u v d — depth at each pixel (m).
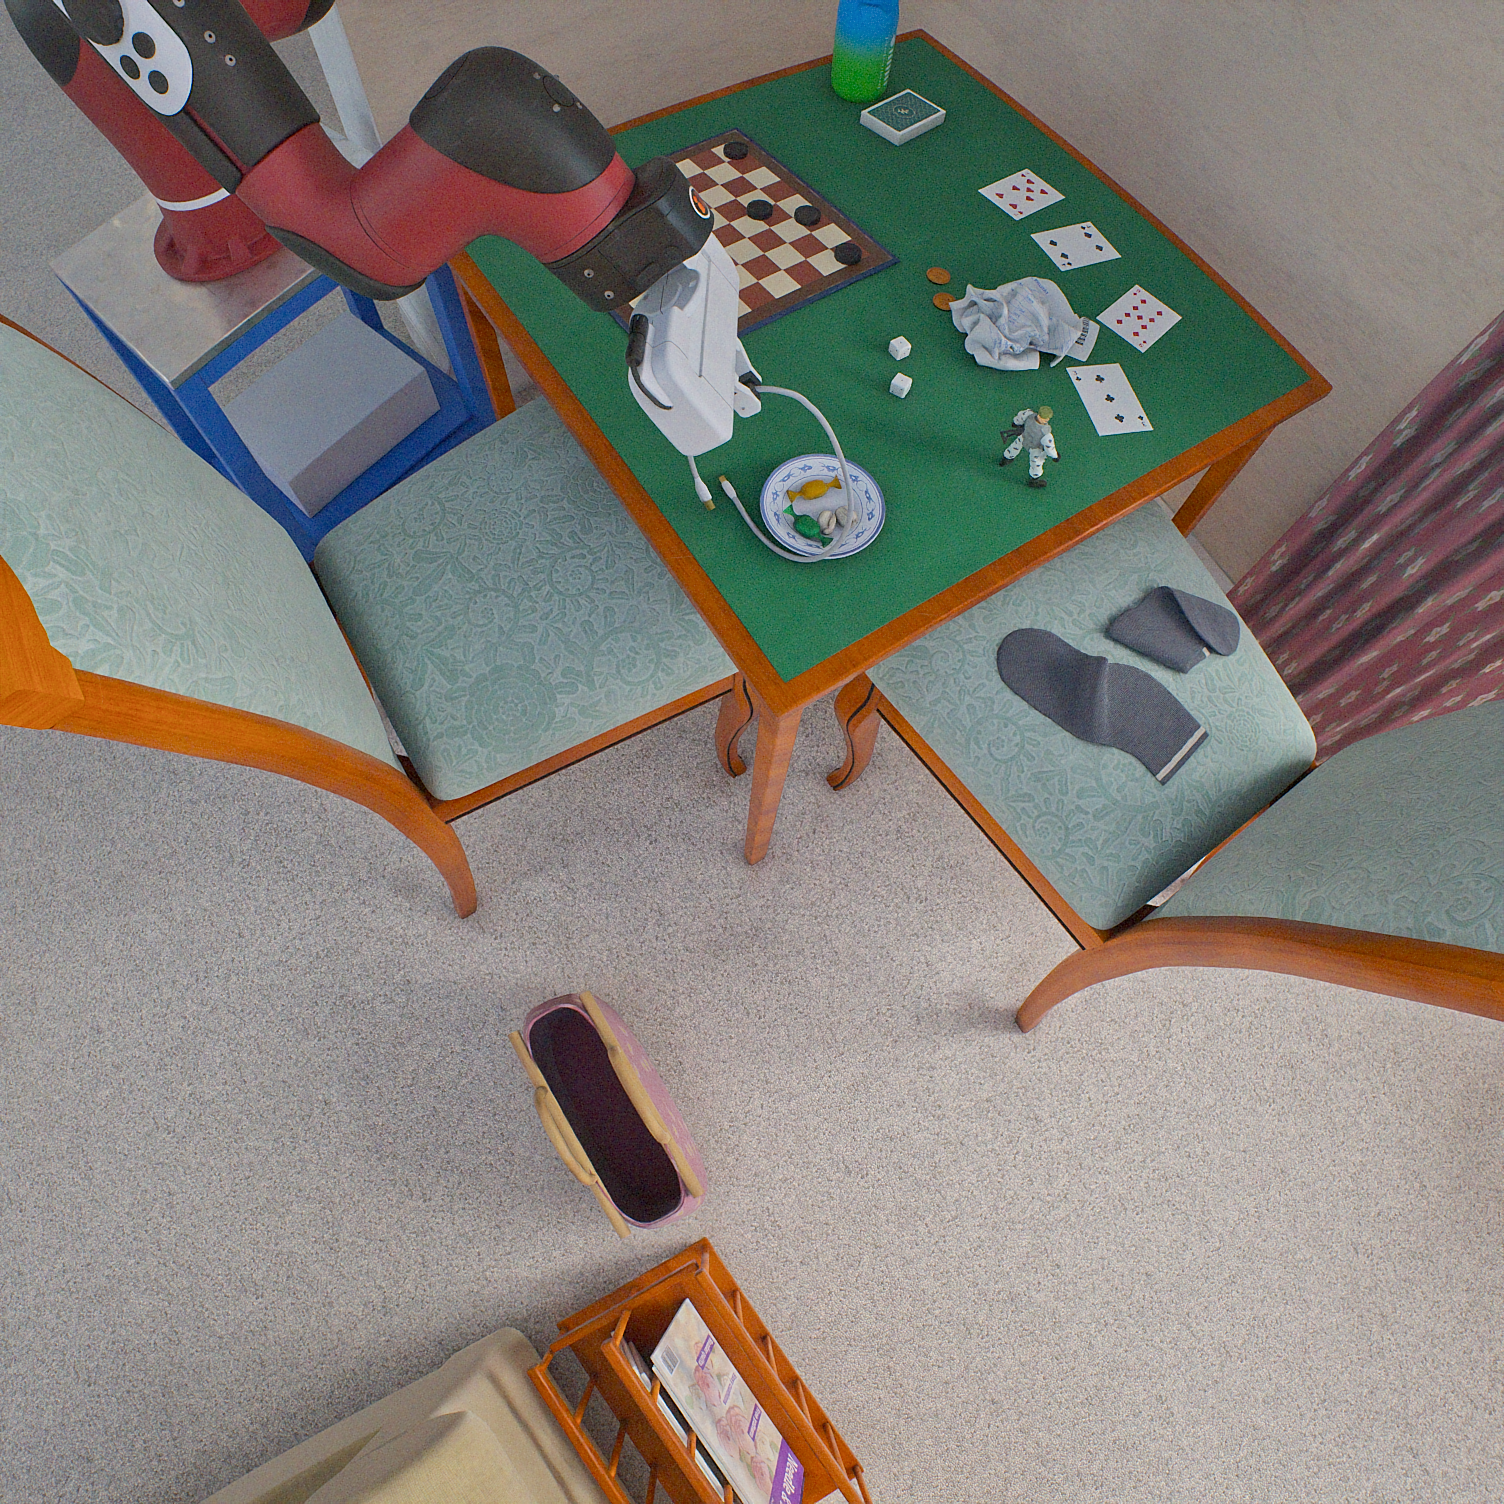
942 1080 1.330
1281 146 0.941
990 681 0.987
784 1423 1.094
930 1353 1.200
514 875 1.426
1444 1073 1.316
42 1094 1.295
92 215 1.950
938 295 0.912
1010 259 0.937
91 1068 1.312
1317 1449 1.139
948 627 1.016
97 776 1.472
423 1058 1.335
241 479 1.128
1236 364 0.897
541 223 0.513
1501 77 0.743
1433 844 0.578
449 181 0.484
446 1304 1.218
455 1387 0.888
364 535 1.046
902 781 1.478
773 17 1.274
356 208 0.509
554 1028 1.346
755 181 0.968
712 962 1.387
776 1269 1.243
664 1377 0.939
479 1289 1.227
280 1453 1.136
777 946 1.395
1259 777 0.967
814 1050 1.345
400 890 1.417
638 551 1.029
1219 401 0.878
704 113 1.018
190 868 1.422
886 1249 1.251
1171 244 0.957
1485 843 0.536
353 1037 1.343
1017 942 1.396
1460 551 0.961
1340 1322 1.196
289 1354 1.184
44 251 1.912
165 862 1.425
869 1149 1.299
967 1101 1.320
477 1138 1.299
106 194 1.975
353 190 0.508
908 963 1.387
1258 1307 1.207
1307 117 0.896
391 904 1.409
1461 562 0.979
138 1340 1.180
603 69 1.215
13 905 1.395
